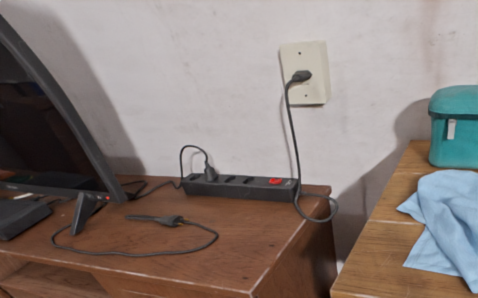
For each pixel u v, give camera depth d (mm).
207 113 822
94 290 905
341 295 396
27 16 794
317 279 857
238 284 568
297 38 637
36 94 563
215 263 617
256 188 749
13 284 968
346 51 630
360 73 653
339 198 890
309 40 634
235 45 680
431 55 592
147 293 675
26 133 653
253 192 760
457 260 388
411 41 586
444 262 409
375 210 513
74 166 674
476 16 541
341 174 836
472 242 421
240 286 564
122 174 979
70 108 576
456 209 439
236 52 691
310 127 771
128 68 790
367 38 602
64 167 690
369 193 852
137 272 622
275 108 762
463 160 566
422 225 472
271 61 685
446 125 528
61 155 663
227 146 878
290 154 839
